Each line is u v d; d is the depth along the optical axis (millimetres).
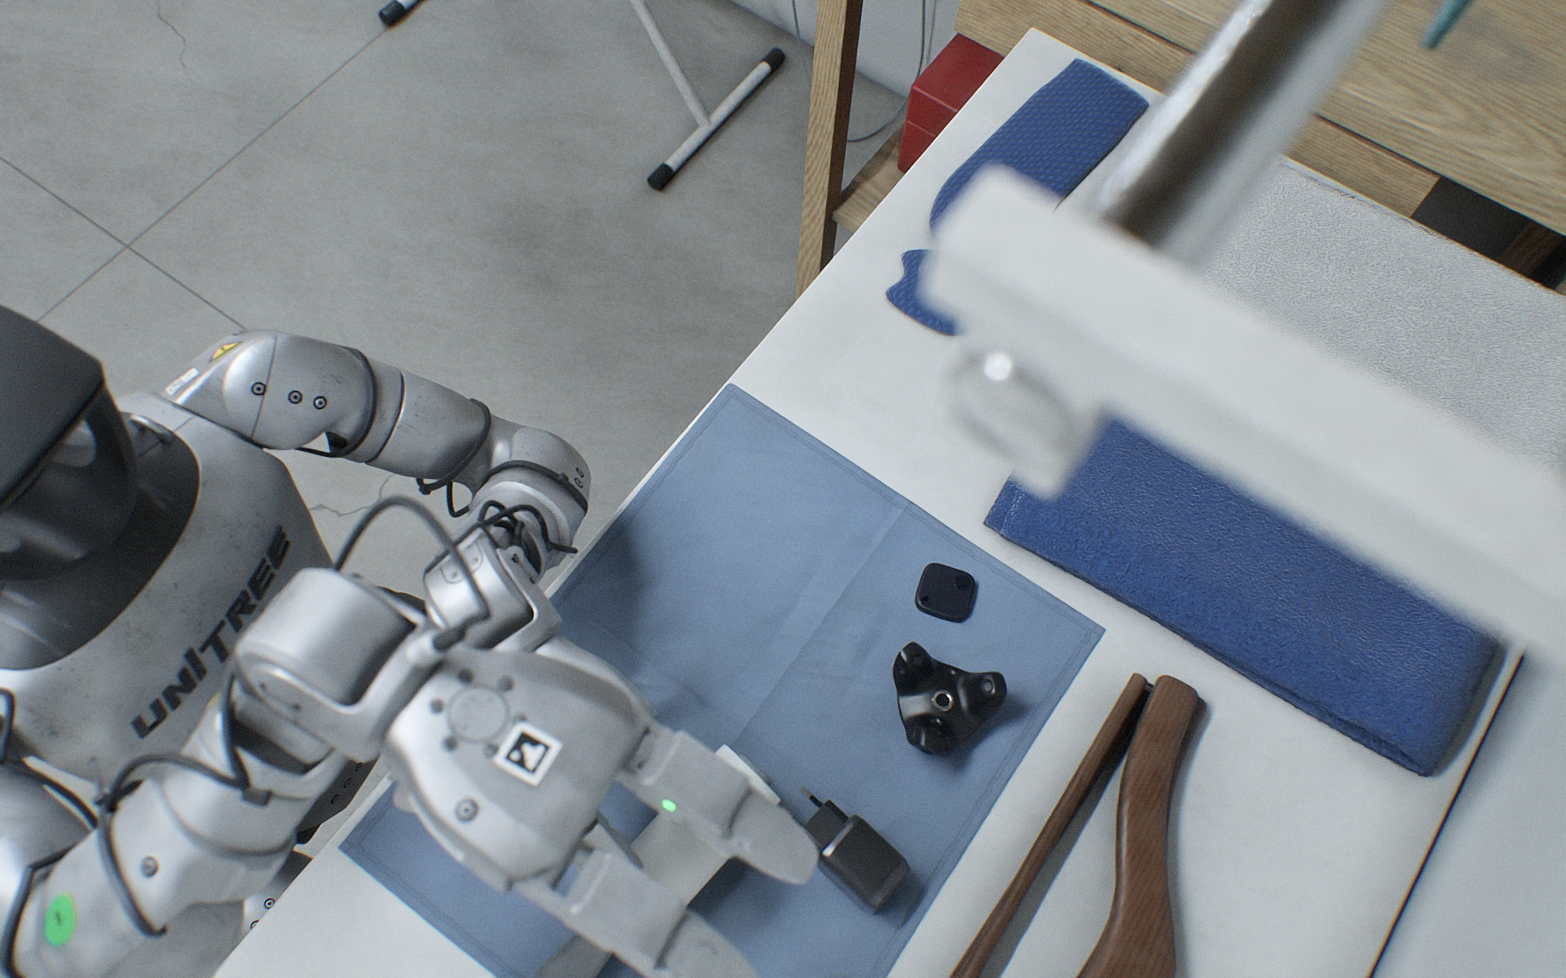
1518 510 176
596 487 2006
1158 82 1328
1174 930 851
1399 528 180
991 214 196
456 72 2377
